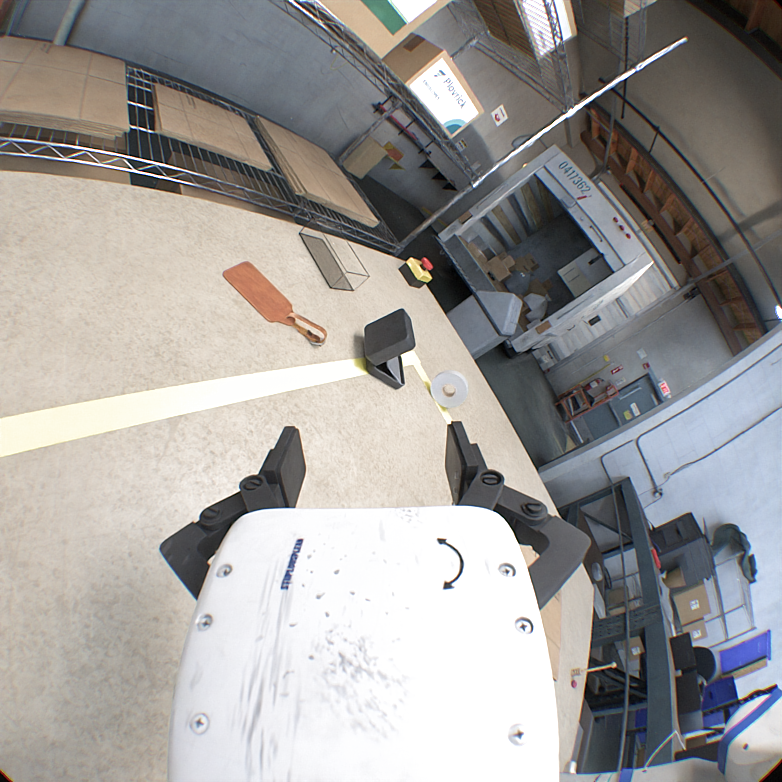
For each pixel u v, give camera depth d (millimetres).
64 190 257
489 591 76
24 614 105
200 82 2283
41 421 177
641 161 4896
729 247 3598
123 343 265
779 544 1750
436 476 547
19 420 162
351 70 2989
